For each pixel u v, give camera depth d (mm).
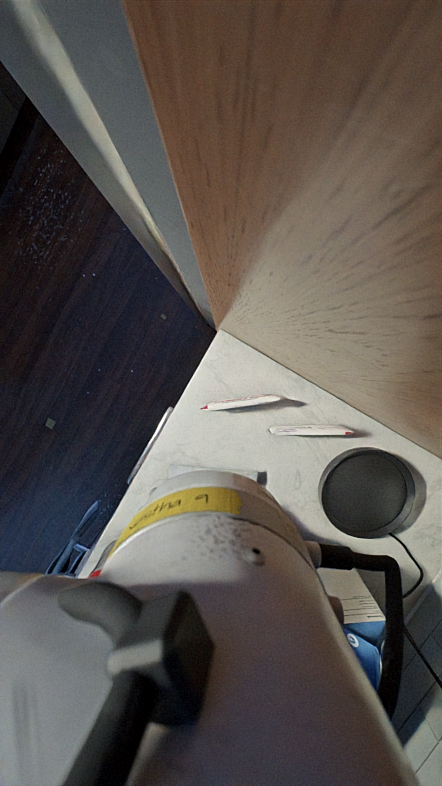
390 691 112
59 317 1481
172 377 1513
